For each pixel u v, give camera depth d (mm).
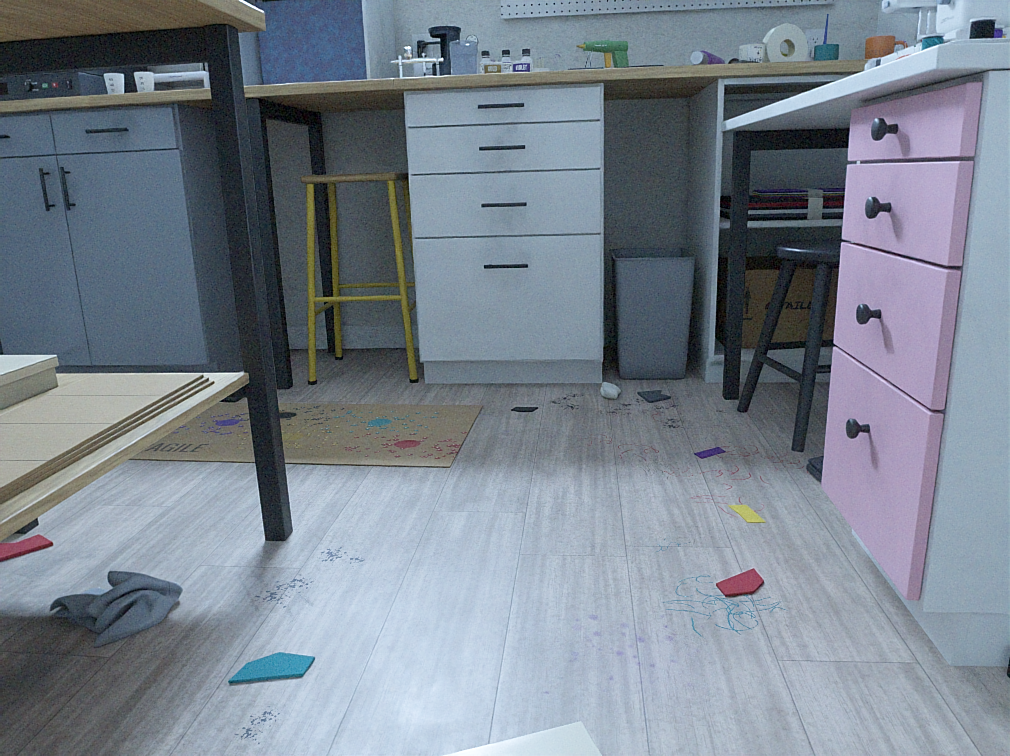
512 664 992
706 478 1572
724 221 2158
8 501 769
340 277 2838
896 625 1044
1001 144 787
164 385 1137
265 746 856
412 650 1028
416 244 2192
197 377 1180
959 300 842
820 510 1406
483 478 1610
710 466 1634
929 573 920
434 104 2085
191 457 1775
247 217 1205
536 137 2081
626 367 2322
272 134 2724
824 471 1269
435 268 2205
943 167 840
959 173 807
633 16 2504
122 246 2281
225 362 2478
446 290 2219
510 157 2102
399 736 867
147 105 2181
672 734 857
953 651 947
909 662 964
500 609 1120
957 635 941
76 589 1206
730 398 2099
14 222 2295
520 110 2067
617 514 1420
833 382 1222
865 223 1078
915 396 918
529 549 1298
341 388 2343
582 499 1491
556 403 2120
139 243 2273
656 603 1122
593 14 2515
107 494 1582
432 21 2570
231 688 958
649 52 2529
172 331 2337
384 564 1262
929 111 872
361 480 1619
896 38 2289
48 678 984
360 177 2247
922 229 895
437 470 1662
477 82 2029
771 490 1502
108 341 2368
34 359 1182
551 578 1202
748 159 1931
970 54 759
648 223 2676
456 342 2257
